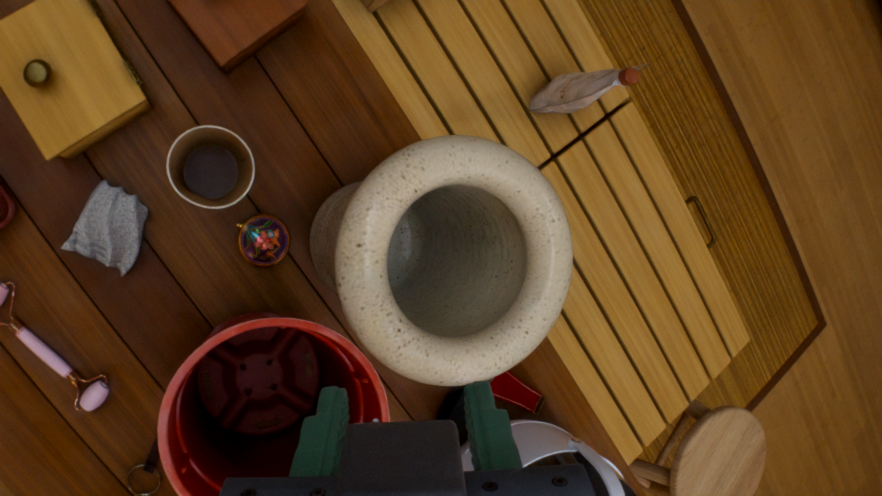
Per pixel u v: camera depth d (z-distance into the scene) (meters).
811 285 1.880
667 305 1.124
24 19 0.437
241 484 0.181
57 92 0.451
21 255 0.498
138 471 0.544
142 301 0.539
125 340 0.536
